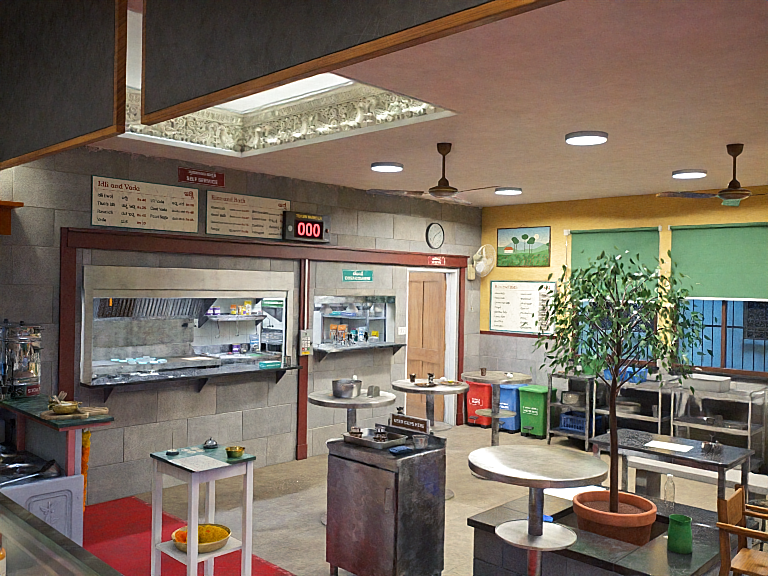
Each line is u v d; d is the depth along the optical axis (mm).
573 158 5891
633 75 3569
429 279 9545
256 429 6947
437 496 4144
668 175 6672
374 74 3638
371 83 3802
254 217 6865
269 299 13044
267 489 6263
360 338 10850
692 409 7645
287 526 5324
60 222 5533
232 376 6730
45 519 3534
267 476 6681
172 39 1116
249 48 966
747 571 3292
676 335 3920
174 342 9437
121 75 1260
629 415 7549
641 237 8055
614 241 8283
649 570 3524
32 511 3493
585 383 8540
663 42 3084
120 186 5869
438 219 8968
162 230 6154
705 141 5117
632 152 5582
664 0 2635
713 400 7492
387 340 8489
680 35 2995
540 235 8990
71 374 5586
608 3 2673
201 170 6440
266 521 5426
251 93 981
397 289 8426
